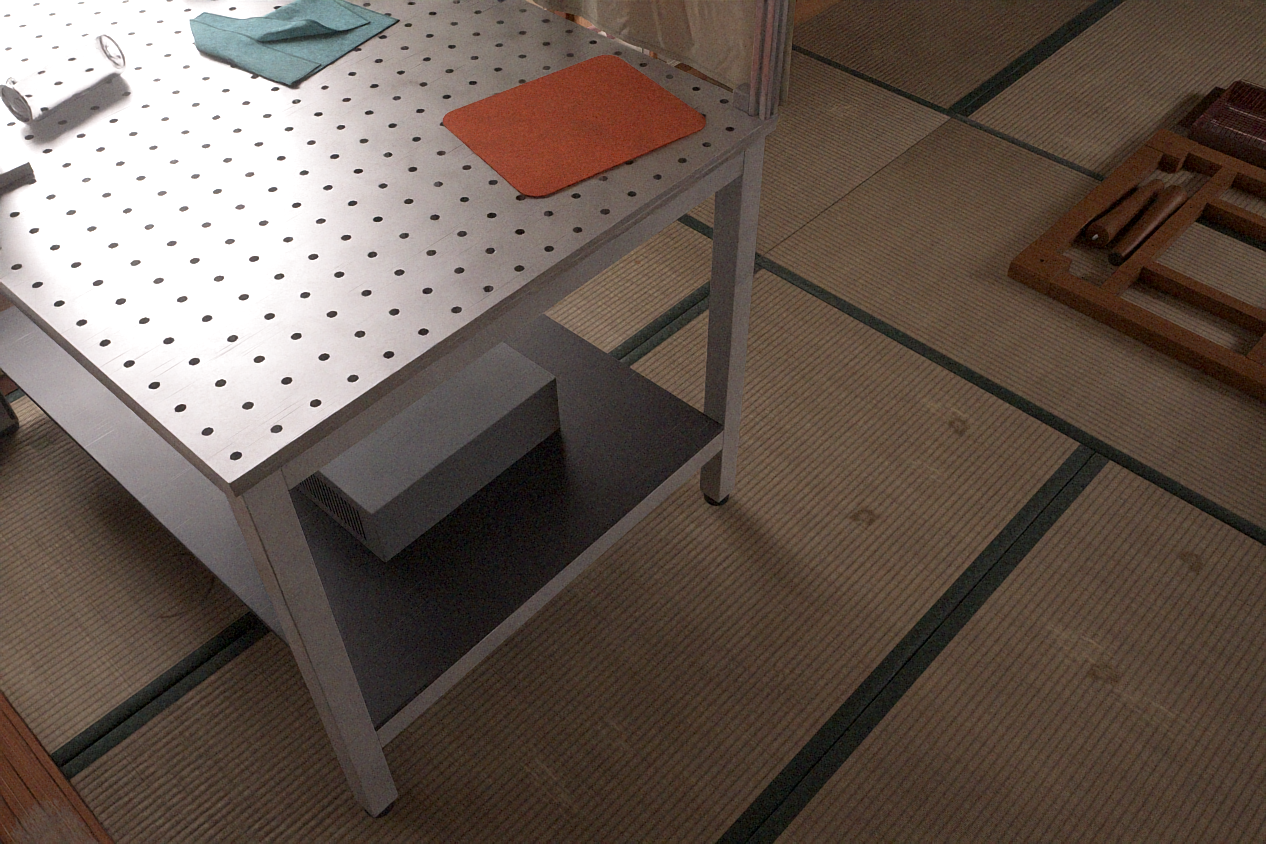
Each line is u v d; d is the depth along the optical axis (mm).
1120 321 2474
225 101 1620
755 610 2009
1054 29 3410
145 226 1422
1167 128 3037
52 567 2094
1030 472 2219
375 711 1620
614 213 1425
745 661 1938
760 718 1865
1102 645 1950
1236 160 2856
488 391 1882
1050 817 1743
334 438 1231
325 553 1813
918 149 2985
